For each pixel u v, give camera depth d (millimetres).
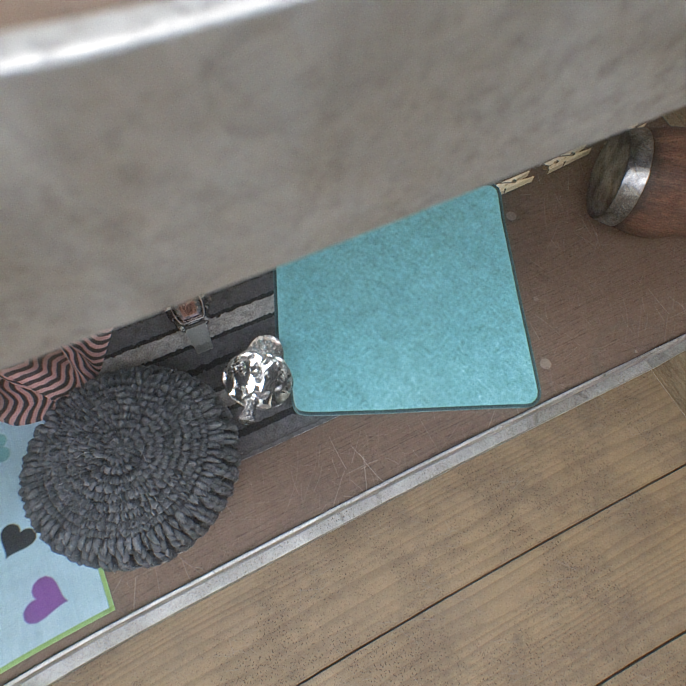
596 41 78
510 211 786
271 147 66
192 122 57
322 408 655
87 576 579
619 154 711
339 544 1126
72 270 69
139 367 585
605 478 1215
